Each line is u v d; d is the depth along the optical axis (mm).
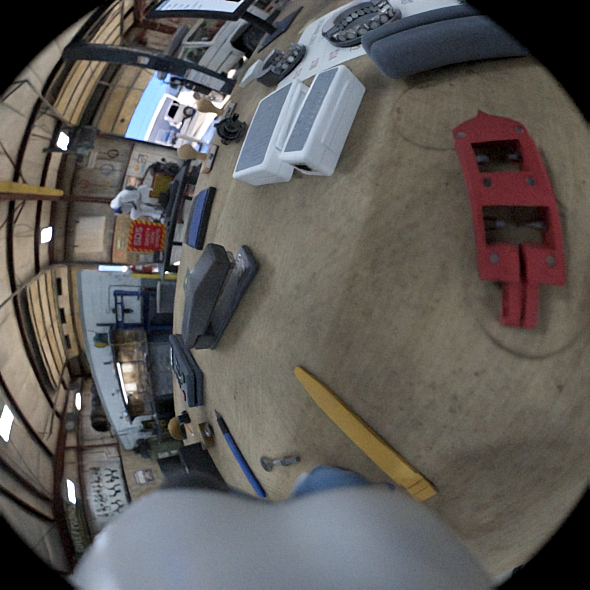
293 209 149
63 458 2484
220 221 261
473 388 60
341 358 118
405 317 89
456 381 67
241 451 223
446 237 72
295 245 148
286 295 156
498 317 54
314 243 134
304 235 141
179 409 552
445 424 68
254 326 190
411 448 78
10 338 1756
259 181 173
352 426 105
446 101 52
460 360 67
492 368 55
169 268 1423
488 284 58
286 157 114
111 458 3628
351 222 111
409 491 70
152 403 3814
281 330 160
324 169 114
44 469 1598
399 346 91
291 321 151
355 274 111
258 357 185
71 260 4328
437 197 72
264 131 135
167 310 2658
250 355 196
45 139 1456
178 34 1217
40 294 2994
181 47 1441
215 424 289
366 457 98
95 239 4487
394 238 92
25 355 2364
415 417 80
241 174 162
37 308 2879
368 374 103
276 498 168
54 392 3576
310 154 102
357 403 107
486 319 59
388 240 95
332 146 104
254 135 147
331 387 122
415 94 64
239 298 203
